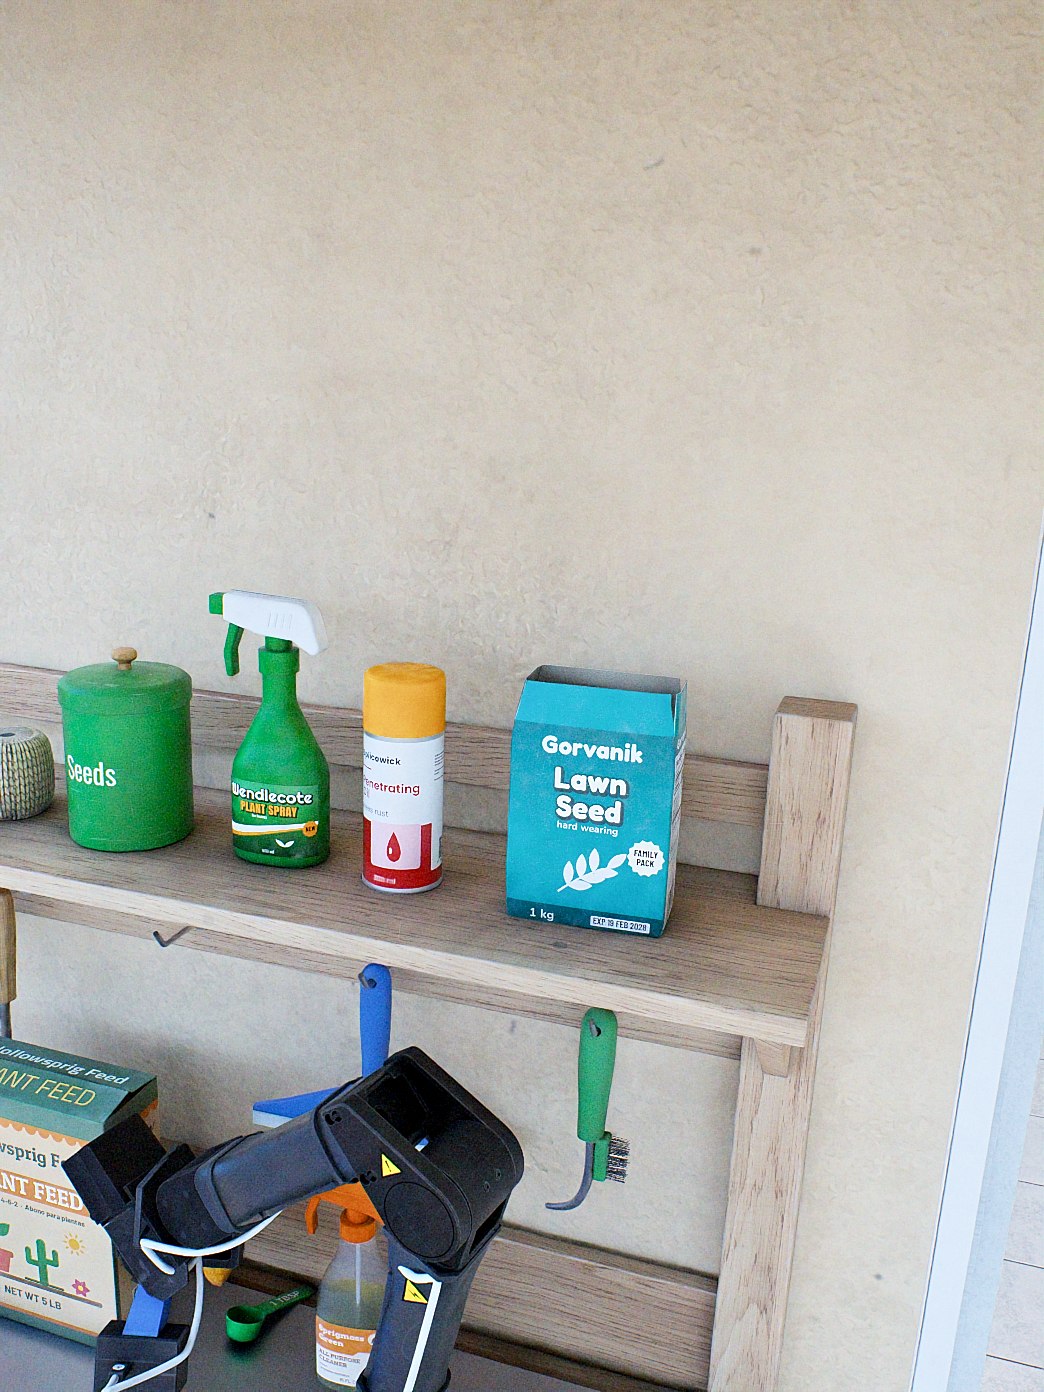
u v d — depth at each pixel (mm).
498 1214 847
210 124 1049
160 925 1235
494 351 1019
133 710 1009
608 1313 1177
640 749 891
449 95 980
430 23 971
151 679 1032
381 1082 848
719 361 964
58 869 1003
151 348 1118
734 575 1001
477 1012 1179
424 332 1034
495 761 1078
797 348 943
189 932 1225
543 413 1018
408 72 985
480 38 961
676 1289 1146
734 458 978
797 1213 1081
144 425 1140
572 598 1049
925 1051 1047
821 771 949
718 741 1039
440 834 995
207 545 1149
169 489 1148
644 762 892
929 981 1031
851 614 979
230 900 960
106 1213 977
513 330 1009
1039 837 1021
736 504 987
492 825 1125
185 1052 1307
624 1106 1153
